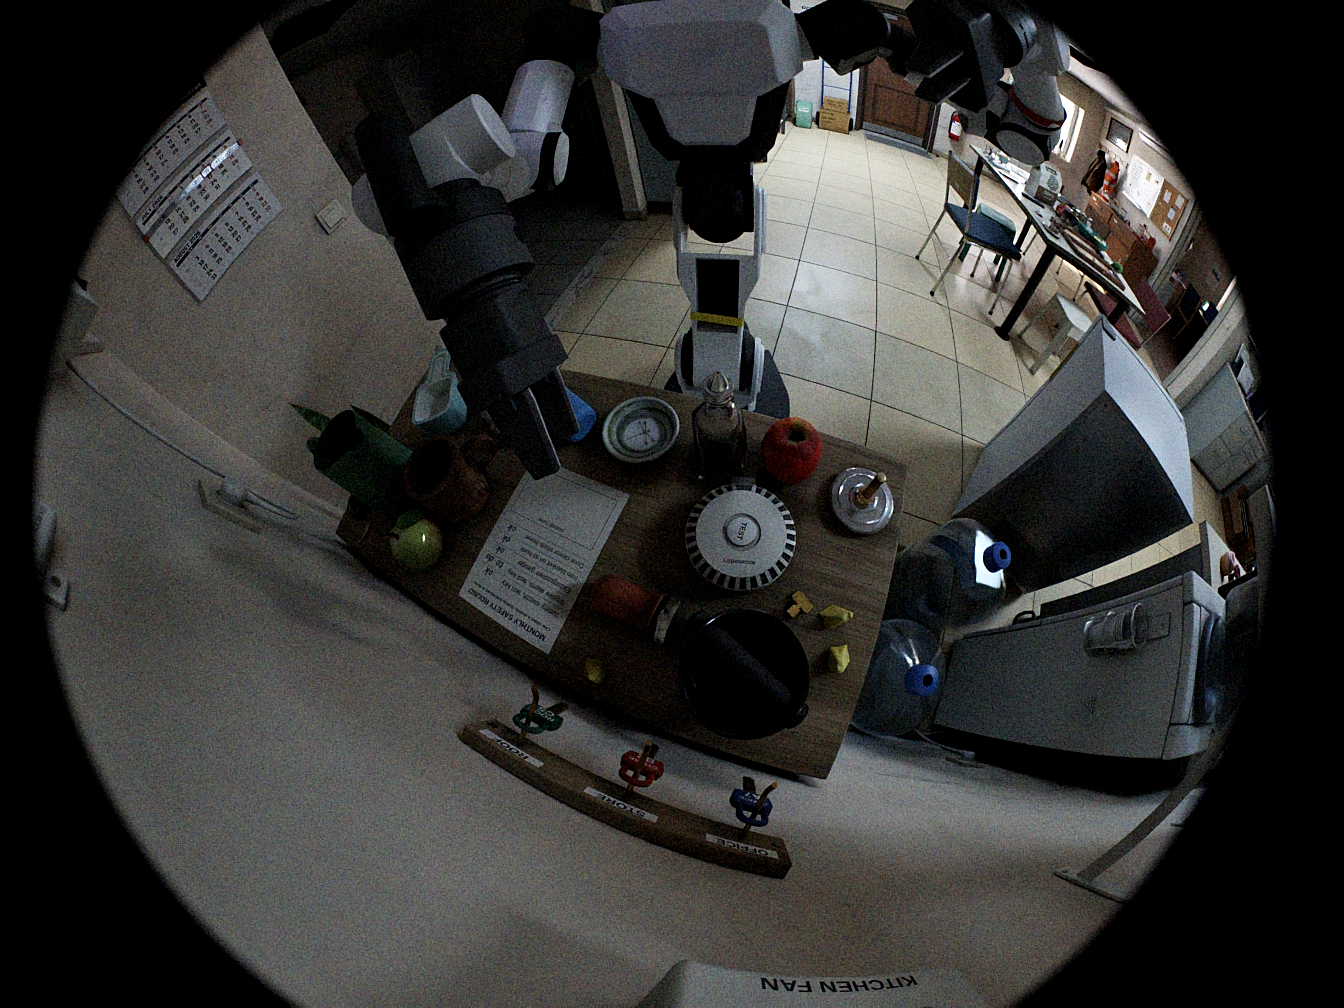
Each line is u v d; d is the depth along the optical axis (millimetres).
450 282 193
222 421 536
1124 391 389
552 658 403
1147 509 386
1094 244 741
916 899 94
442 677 265
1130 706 217
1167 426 324
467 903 63
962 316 1538
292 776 69
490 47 1388
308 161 429
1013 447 889
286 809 53
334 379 859
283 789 60
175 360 342
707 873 127
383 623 306
